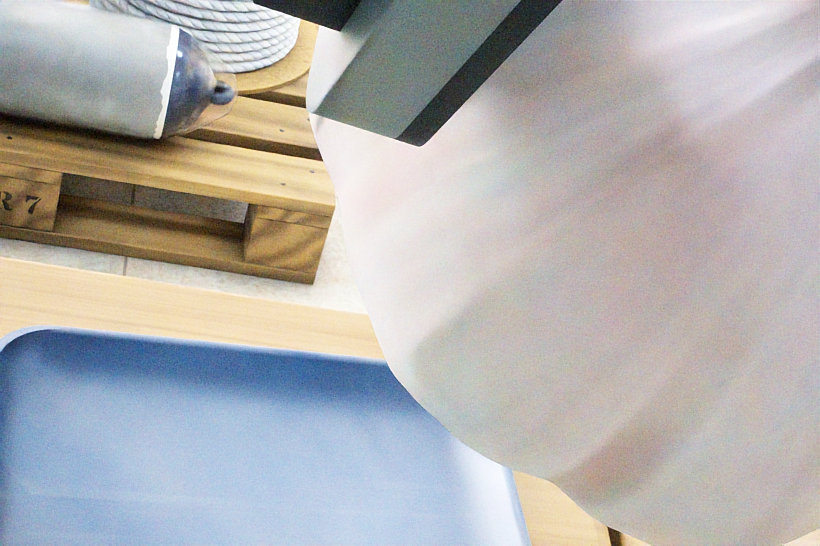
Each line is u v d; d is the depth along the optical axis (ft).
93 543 1.479
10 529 1.453
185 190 6.417
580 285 0.296
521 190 0.299
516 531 1.585
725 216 0.292
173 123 6.319
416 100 0.269
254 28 6.952
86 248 6.565
